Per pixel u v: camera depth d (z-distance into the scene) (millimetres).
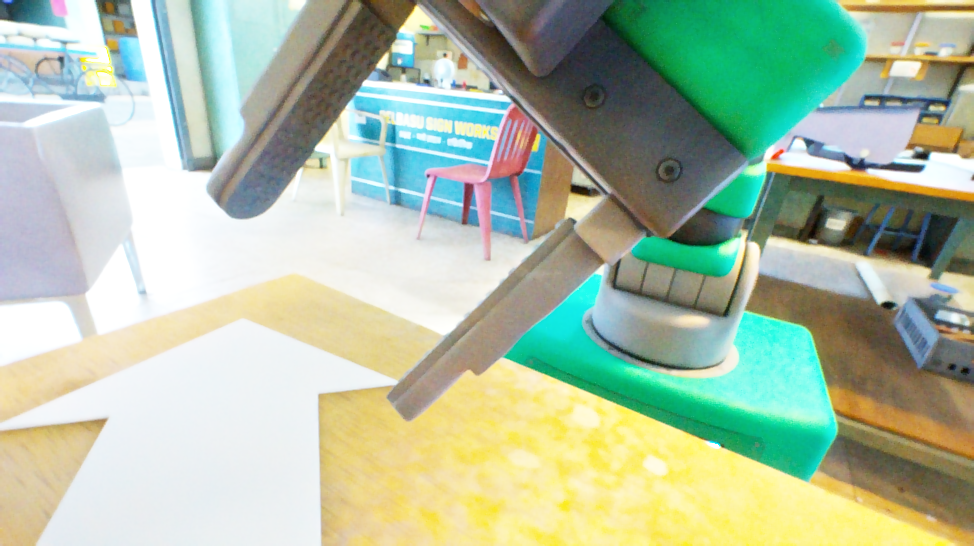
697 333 478
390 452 156
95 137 1418
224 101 3812
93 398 165
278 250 2451
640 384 483
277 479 139
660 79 85
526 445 165
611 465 159
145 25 3542
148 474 137
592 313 607
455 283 2260
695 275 479
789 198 3580
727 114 83
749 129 82
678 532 137
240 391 175
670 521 140
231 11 3461
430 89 3032
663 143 87
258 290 259
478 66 131
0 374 174
